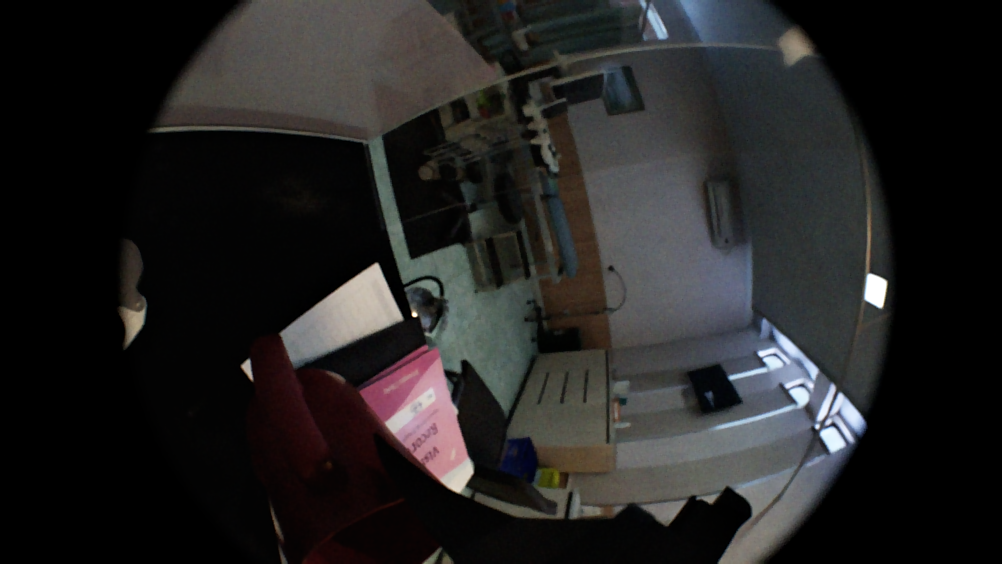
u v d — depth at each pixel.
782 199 1.641
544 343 3.684
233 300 0.155
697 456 1.651
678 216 3.064
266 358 0.063
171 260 0.102
